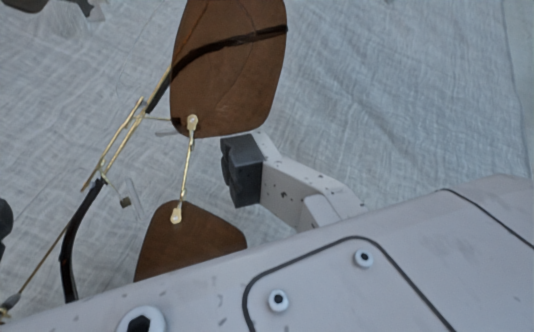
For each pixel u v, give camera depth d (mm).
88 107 163
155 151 159
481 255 50
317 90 210
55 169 143
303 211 69
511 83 270
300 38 232
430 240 52
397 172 191
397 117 216
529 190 64
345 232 52
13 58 166
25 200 134
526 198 62
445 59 265
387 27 268
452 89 244
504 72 276
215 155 167
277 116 190
